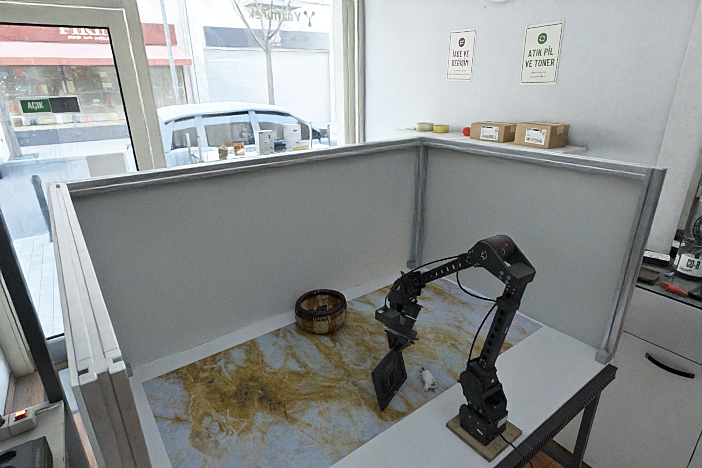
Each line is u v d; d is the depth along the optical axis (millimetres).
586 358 1460
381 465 1069
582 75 1954
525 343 1547
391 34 2967
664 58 1679
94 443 403
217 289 1547
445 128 2577
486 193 1752
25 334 1165
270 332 1636
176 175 1308
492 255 952
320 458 1090
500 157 1657
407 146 1876
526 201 1608
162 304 1434
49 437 1139
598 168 1330
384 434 1162
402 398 1289
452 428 1161
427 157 1978
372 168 1839
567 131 2013
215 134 6009
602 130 1934
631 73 1787
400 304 1316
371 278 2044
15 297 1125
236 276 1580
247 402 1283
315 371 1414
